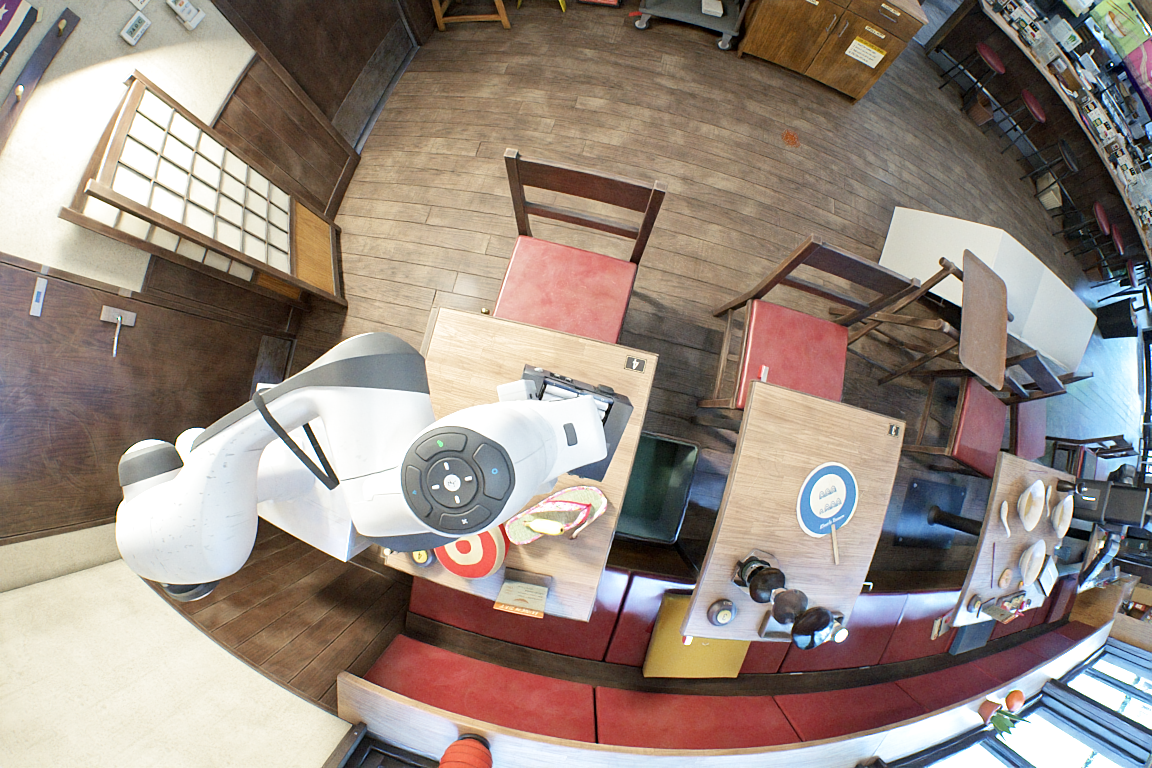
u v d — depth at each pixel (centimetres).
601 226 108.8
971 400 114.3
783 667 110.7
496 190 169.5
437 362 93.6
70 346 51.0
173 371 96.0
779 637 84.1
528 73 174.7
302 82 116.5
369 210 170.5
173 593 27.4
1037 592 81.0
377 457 26.8
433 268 167.4
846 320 116.7
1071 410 152.7
